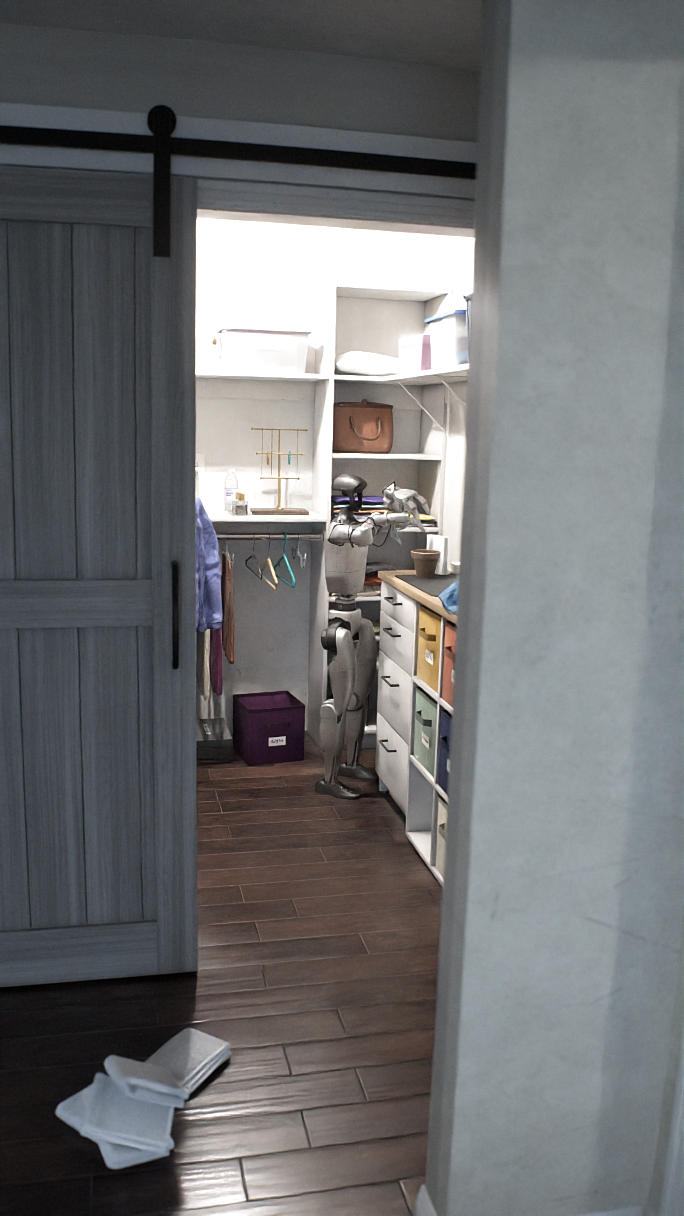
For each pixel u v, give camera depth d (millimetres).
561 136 1392
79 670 2579
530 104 1374
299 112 2438
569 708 1565
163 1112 2062
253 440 4667
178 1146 2074
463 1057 1647
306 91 2432
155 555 2503
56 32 2282
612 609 1550
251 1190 1956
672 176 1439
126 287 2383
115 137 2311
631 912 1665
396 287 4330
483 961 1619
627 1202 1790
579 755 1585
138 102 2352
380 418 4591
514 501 1480
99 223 2327
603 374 1473
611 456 1501
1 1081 2260
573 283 1437
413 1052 2424
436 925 3061
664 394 1501
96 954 2668
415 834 3676
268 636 4861
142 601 2517
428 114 2507
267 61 2398
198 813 3895
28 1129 2105
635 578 1548
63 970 2656
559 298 1436
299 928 3022
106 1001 2602
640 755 1611
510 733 1551
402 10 2151
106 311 2383
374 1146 2092
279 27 2265
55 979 2656
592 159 1408
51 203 2294
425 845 3581
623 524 1526
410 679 3624
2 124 2279
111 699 2564
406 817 3701
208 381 4552
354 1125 2157
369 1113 2197
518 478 1475
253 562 4776
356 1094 2261
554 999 1665
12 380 2365
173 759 2613
